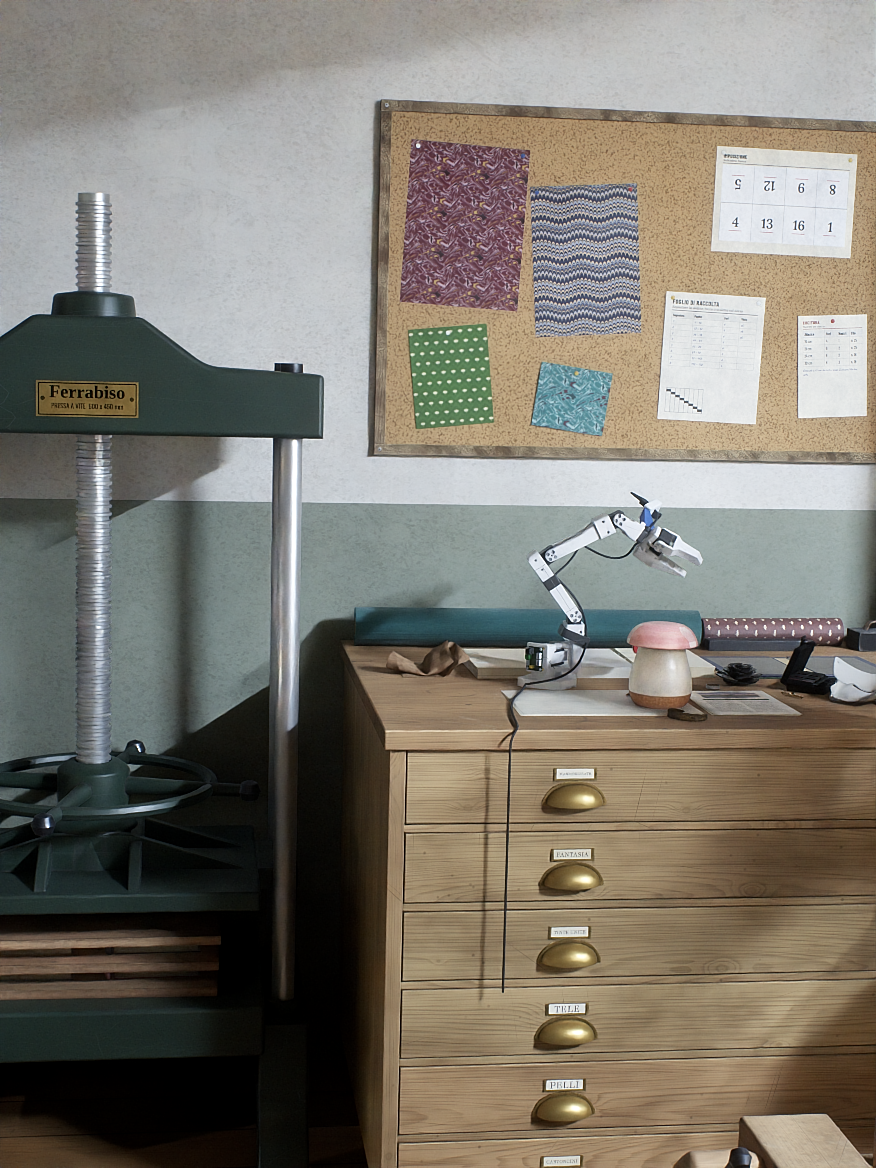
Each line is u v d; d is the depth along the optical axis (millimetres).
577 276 3518
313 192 3441
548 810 2742
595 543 3604
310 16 3399
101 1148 3230
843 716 2875
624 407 3565
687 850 2781
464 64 3450
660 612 3523
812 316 3591
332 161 3439
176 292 3430
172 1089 3499
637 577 3625
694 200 3531
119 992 3061
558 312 3522
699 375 3575
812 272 3582
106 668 3139
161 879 3076
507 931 2758
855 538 3677
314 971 3638
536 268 3505
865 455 3639
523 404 3537
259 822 3583
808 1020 2844
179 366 2943
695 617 3518
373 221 3464
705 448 3598
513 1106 2795
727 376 3583
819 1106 2866
